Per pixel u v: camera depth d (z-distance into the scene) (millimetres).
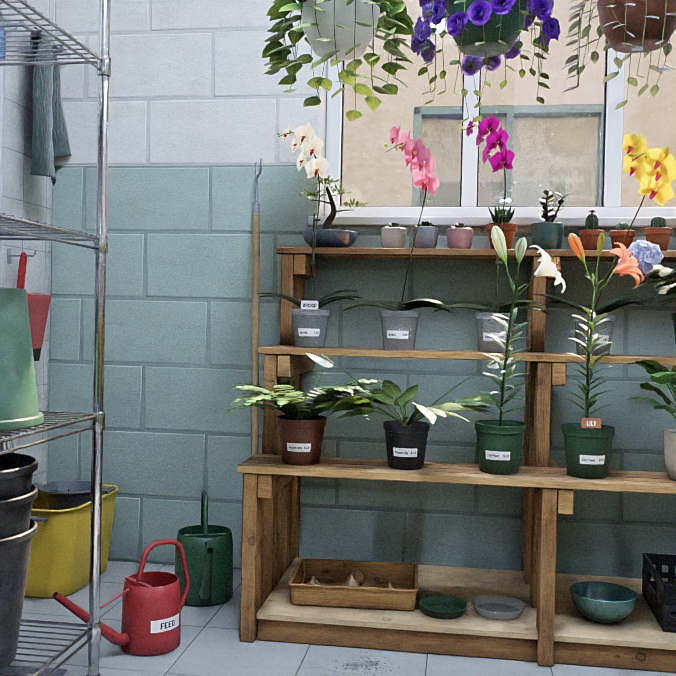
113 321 2852
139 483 2845
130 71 2833
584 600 2136
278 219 2765
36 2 2732
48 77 2637
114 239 2848
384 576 2437
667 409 2078
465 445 2687
